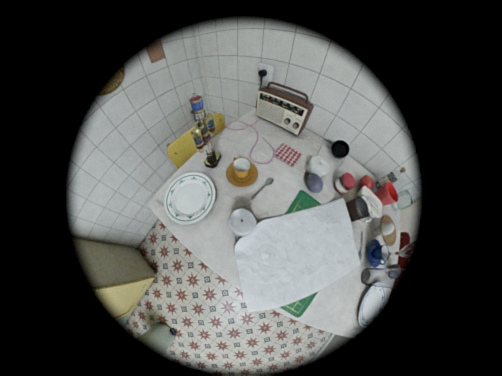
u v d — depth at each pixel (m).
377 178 0.468
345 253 0.311
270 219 0.357
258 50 0.350
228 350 0.600
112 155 0.451
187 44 0.371
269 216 0.367
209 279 0.897
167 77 0.456
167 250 0.978
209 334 0.671
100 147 0.363
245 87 0.571
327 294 0.262
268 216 0.367
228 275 0.296
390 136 0.286
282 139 0.514
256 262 0.308
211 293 0.846
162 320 0.679
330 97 0.373
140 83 0.359
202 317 0.743
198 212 0.355
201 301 0.809
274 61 0.370
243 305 0.810
